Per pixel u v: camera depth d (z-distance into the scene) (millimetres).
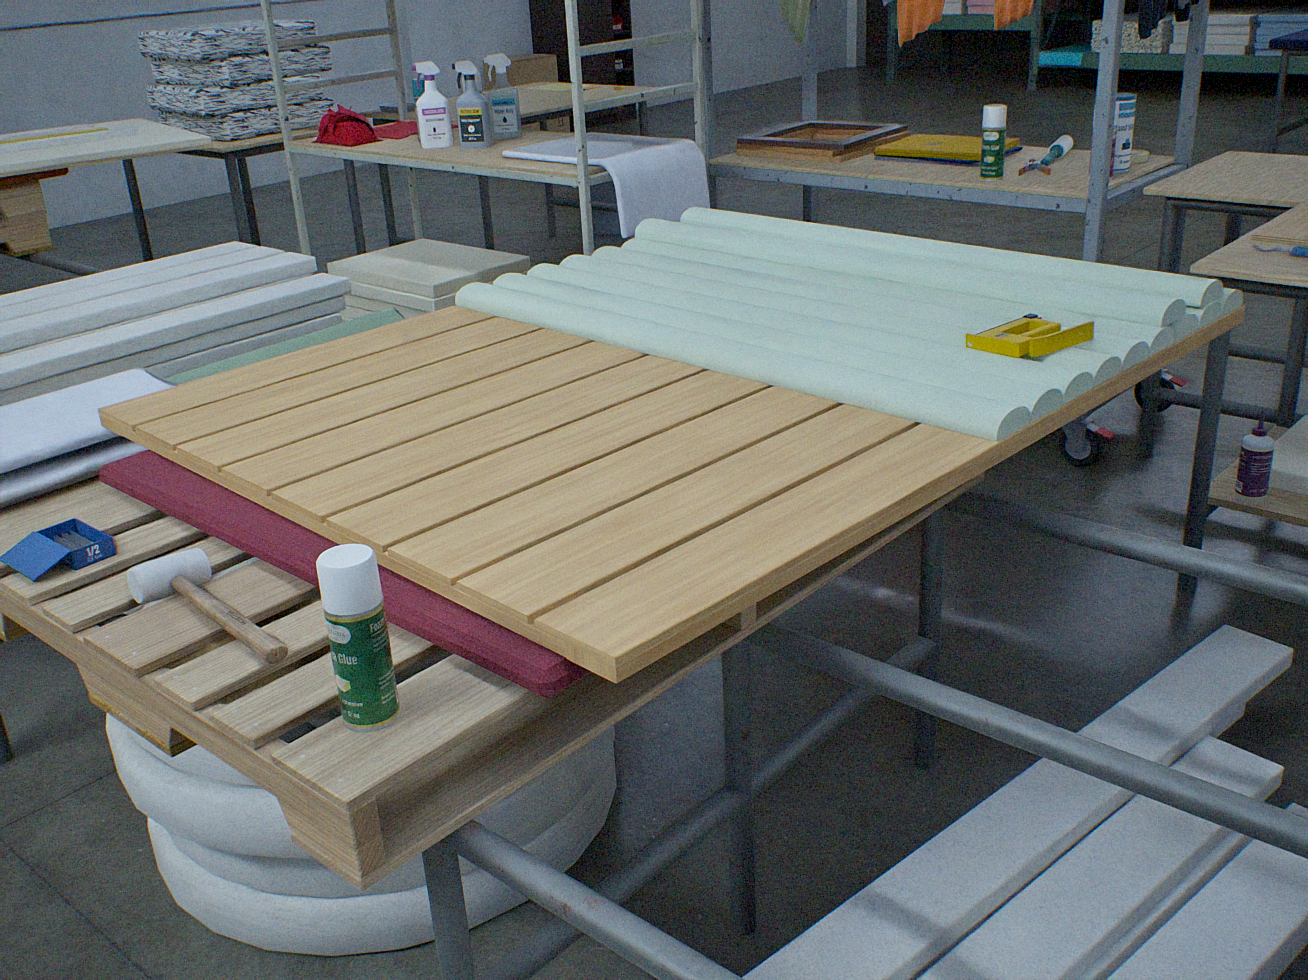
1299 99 10042
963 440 1955
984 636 2957
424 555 1693
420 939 2141
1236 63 10188
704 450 1974
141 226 5805
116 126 5086
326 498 1884
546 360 2428
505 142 4299
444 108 4222
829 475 1861
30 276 6831
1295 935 1926
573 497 1839
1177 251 3967
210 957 2152
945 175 3832
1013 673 2809
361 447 2065
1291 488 3012
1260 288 2734
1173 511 3499
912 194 3837
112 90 8089
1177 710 2304
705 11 4126
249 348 3229
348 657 1415
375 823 1378
